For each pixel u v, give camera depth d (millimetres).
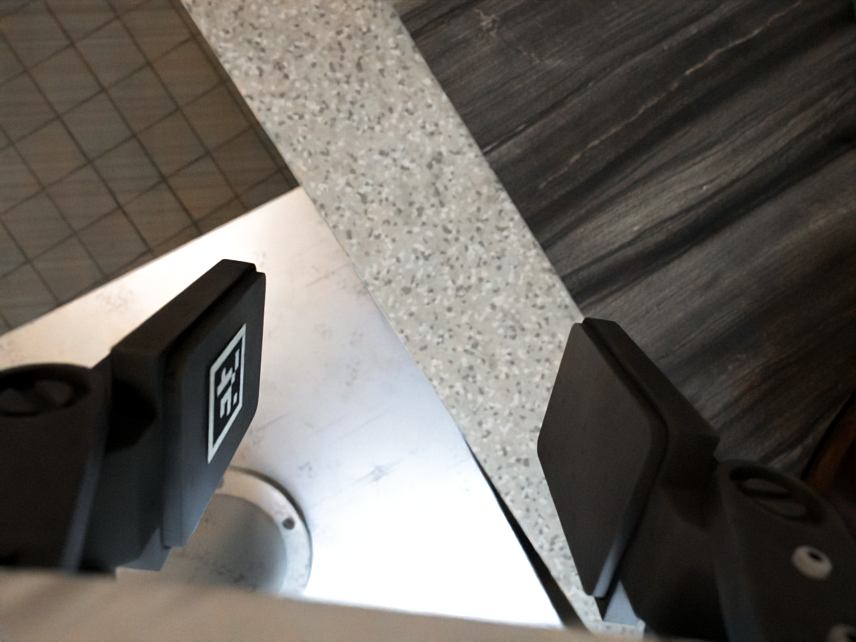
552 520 242
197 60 1094
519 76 234
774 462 247
